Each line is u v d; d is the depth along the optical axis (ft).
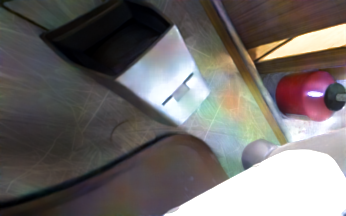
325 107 1.574
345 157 0.175
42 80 1.004
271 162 0.173
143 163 1.214
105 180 1.106
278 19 1.079
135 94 0.869
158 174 1.269
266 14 1.109
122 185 1.181
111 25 0.938
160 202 1.304
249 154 0.483
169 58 0.896
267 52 1.574
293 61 1.197
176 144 1.279
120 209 1.198
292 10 0.991
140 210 1.253
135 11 0.950
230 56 1.370
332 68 1.855
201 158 1.376
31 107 1.005
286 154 0.183
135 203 1.232
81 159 1.087
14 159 1.017
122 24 0.949
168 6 1.148
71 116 1.046
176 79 0.968
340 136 0.192
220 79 1.361
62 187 1.080
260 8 1.110
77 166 1.086
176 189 1.339
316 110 1.591
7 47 0.975
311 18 0.953
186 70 0.987
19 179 1.032
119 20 0.946
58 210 1.084
